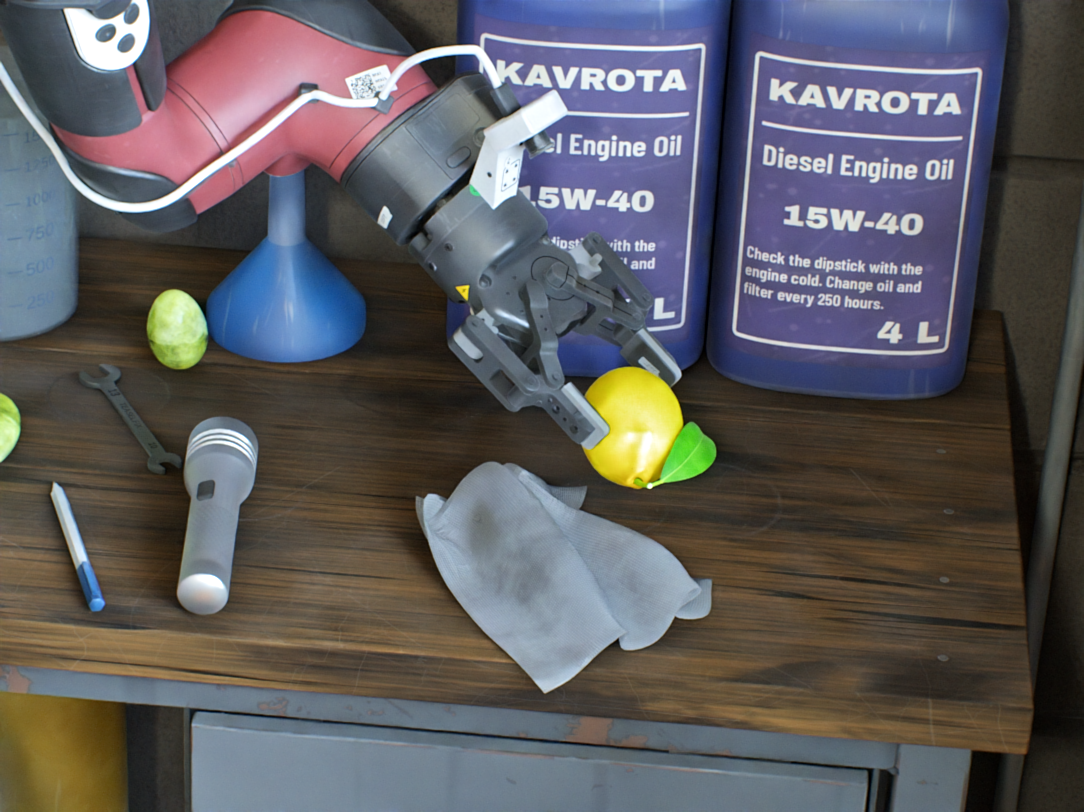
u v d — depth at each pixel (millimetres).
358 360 2177
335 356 2180
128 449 2061
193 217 1901
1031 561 2361
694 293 2152
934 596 1950
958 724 1861
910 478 2072
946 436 2122
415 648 1876
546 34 2043
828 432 2120
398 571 1948
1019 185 2261
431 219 1901
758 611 1927
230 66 1890
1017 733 1861
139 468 2041
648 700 1872
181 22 2256
